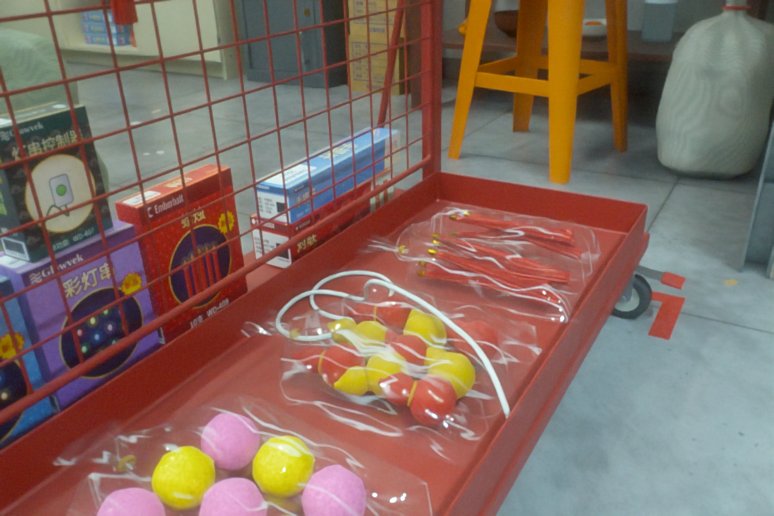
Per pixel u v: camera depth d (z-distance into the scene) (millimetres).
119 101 2484
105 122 2209
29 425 611
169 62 2970
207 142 1962
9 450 540
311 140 1950
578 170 1647
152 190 721
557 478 737
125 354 689
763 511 688
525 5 1768
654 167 1651
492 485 547
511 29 2114
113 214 1475
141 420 644
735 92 1414
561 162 1549
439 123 1101
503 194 1070
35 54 1138
